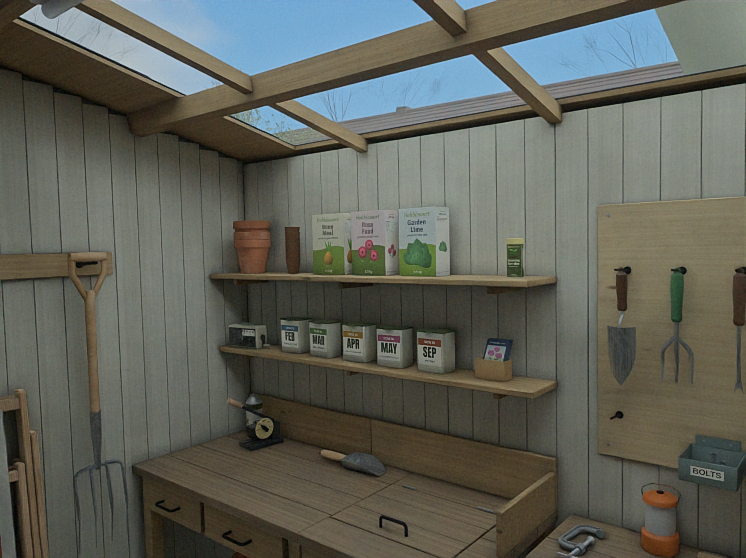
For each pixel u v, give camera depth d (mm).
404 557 1553
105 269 2099
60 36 1718
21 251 1972
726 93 1472
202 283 2508
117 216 2221
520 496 1623
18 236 1965
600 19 1183
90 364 2067
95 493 2177
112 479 2225
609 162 1658
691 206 1524
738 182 1467
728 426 1500
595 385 1718
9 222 1943
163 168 2360
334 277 2069
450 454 2021
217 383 2575
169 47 1577
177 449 2432
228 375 2619
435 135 2011
